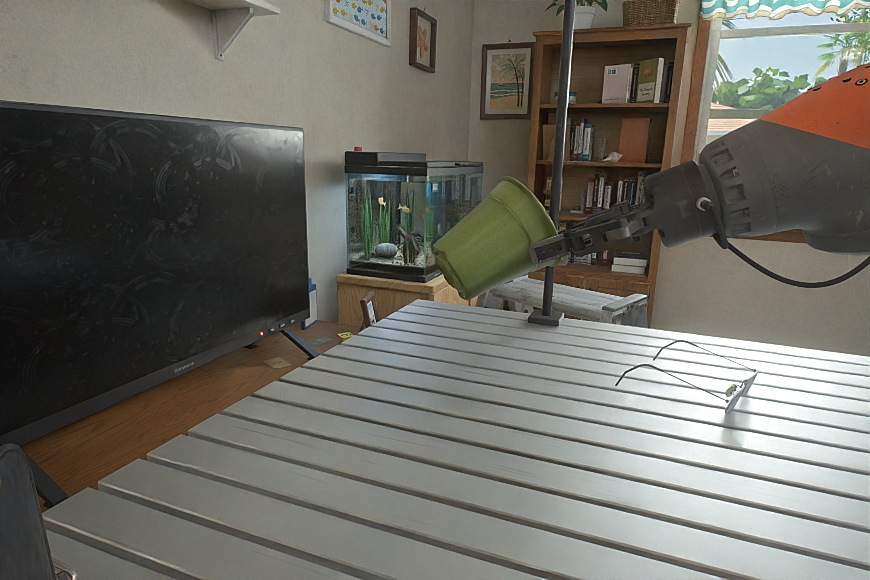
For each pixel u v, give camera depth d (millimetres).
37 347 919
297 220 1544
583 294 1550
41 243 906
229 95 1500
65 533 456
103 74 1163
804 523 481
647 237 3069
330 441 596
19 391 901
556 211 999
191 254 1203
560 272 2932
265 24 1599
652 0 2559
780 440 624
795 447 609
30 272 895
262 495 500
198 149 1188
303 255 1590
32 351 913
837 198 449
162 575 403
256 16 1561
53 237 923
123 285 1057
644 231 508
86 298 990
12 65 1001
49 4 1048
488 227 566
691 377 799
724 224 505
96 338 1017
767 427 654
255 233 1388
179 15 1322
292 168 1497
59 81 1081
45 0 1041
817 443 626
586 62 2987
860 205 446
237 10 1383
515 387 750
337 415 667
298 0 1723
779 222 480
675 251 3051
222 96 1477
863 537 465
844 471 564
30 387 916
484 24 3165
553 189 991
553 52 3039
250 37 1549
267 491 510
